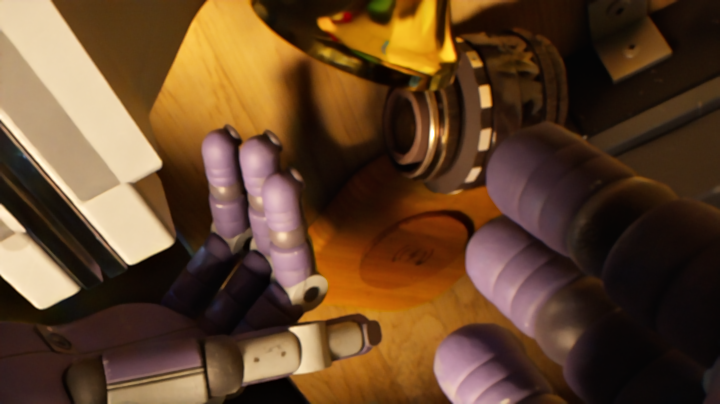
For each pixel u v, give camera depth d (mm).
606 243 149
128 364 389
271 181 381
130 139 276
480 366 184
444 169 422
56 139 271
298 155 479
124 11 277
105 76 260
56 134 269
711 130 425
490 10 431
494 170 166
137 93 289
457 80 410
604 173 153
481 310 629
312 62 434
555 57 412
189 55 417
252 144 388
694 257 138
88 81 257
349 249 528
